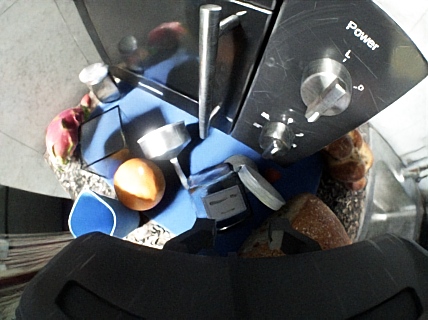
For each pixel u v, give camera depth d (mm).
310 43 76
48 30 115
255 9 74
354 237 231
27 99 149
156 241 213
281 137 156
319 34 66
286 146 159
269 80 125
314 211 170
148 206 184
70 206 965
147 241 211
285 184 259
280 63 104
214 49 83
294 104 131
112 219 205
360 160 223
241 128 219
